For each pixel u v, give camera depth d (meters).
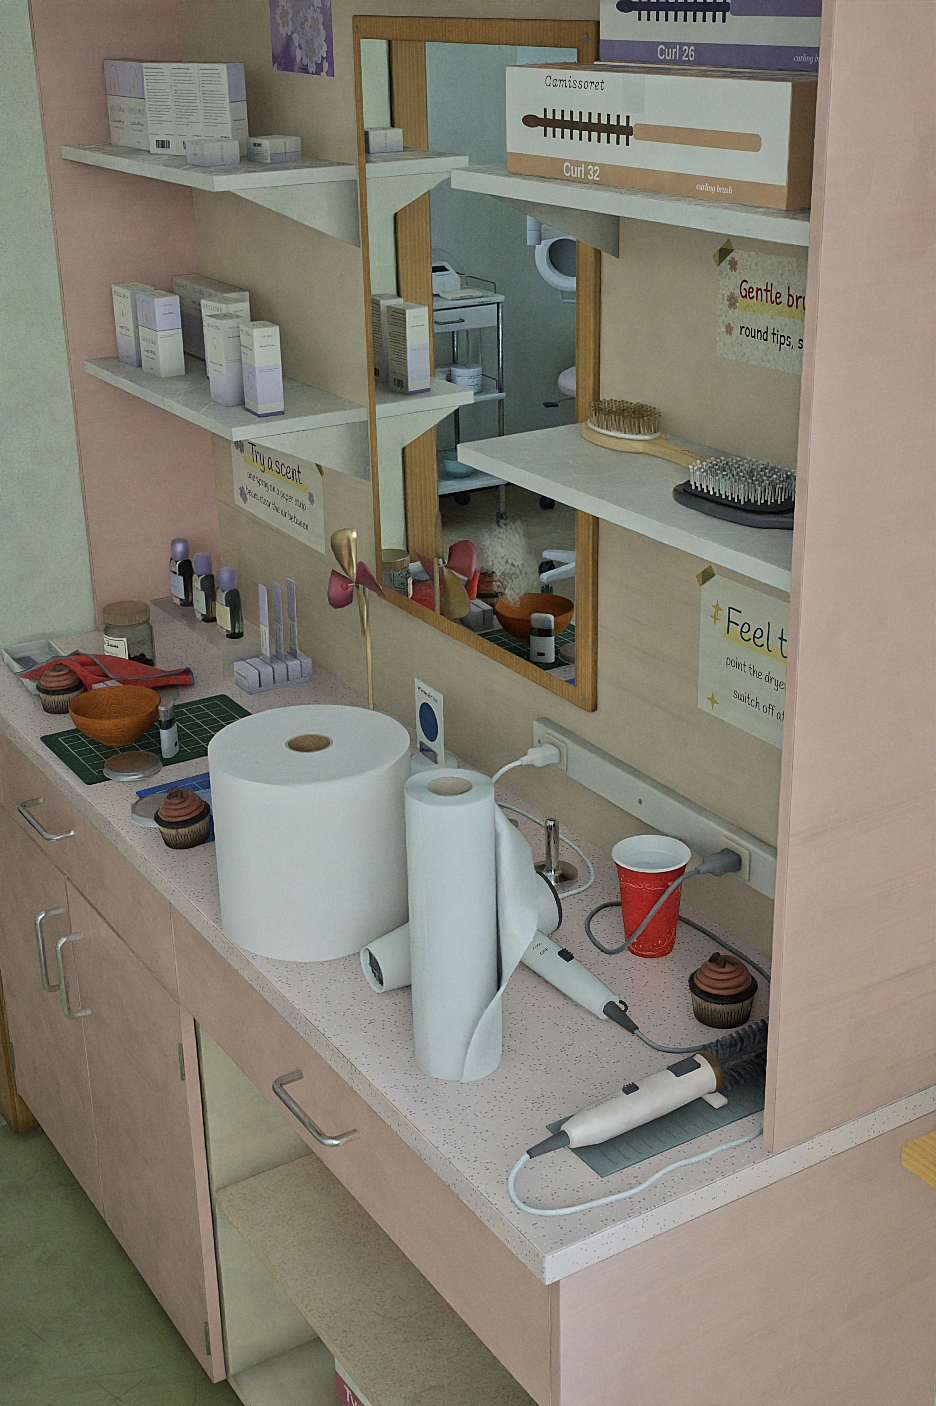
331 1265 2.091
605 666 1.962
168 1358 2.503
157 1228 2.409
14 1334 2.554
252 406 2.272
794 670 1.357
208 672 2.599
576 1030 1.706
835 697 1.385
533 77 1.546
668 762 1.899
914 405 1.330
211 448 2.770
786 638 1.687
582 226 1.746
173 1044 2.171
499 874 1.588
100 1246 2.724
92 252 2.574
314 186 2.171
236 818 1.801
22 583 2.695
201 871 2.024
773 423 1.637
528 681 2.110
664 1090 1.550
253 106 2.394
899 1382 1.738
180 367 2.499
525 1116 1.581
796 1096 1.515
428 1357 1.951
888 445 1.329
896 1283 1.682
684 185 1.411
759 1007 1.738
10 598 2.693
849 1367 1.684
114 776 2.251
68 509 2.697
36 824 2.360
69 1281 2.653
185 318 2.611
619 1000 1.721
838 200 1.229
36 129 2.496
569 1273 1.431
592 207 1.480
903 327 1.299
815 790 1.407
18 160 2.497
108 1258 2.698
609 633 1.941
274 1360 2.358
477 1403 1.888
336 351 2.345
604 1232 1.438
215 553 2.831
